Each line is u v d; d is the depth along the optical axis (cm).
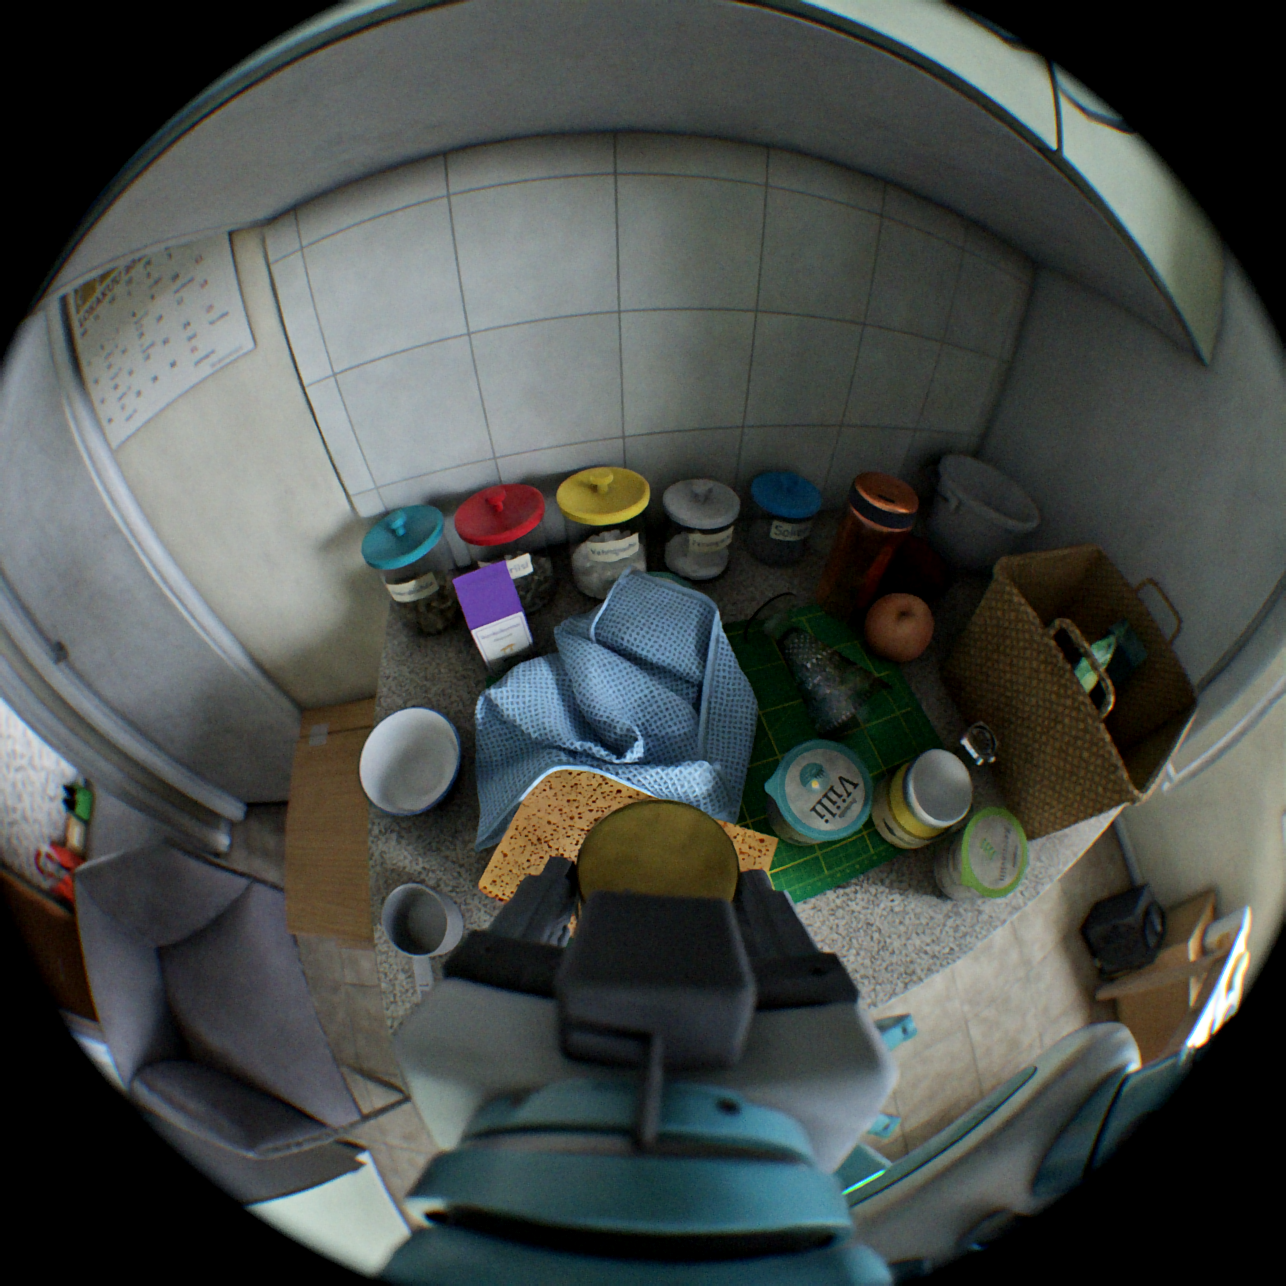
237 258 17.0
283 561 46.7
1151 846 74.4
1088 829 30.4
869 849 33.5
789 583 54.2
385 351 32.3
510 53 5.2
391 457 41.5
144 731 67.3
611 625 42.0
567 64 7.3
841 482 60.3
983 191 14.6
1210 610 20.5
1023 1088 11.0
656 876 16.2
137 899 32.9
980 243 29.3
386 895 30.8
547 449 46.8
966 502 47.7
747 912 13.1
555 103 12.6
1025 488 51.6
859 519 39.2
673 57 7.0
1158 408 21.8
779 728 41.6
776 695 43.9
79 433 14.8
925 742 39.7
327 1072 42.2
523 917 11.4
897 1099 58.7
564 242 29.2
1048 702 28.4
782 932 11.1
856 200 27.2
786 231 30.7
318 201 17.0
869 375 46.3
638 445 49.3
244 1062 28.9
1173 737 20.1
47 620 27.9
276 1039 38.8
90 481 23.3
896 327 40.7
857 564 42.7
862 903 30.8
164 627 49.8
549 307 34.2
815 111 11.6
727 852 16.9
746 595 52.9
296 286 22.9
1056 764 27.4
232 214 9.3
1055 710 27.5
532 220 26.6
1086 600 40.3
